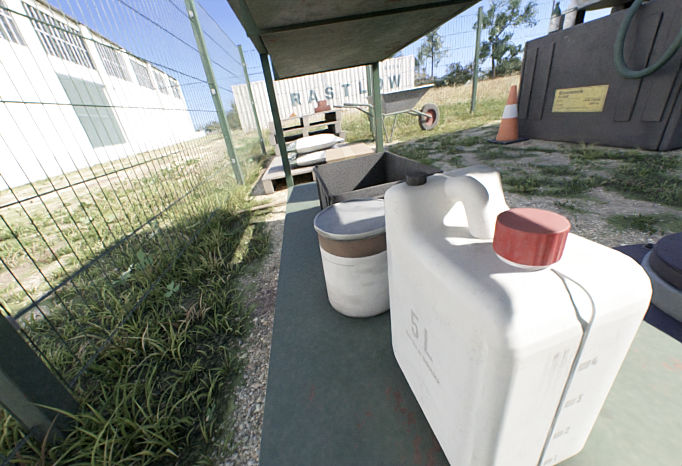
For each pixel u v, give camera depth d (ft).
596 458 0.850
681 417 0.908
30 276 4.762
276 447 1.032
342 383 1.225
